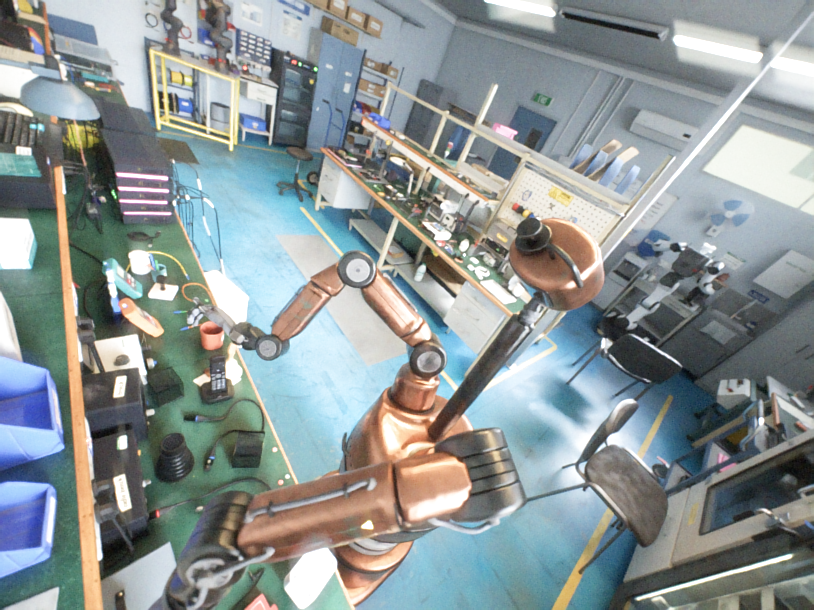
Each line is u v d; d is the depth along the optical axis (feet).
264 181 13.991
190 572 1.030
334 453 5.947
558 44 16.935
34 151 3.414
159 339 3.941
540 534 6.169
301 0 15.893
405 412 2.967
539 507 6.606
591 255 1.564
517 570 5.526
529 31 17.135
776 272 12.283
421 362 2.890
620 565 6.267
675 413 11.383
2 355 1.952
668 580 4.648
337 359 7.715
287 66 15.840
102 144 5.496
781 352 11.865
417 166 12.722
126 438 2.672
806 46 7.851
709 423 10.054
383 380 7.725
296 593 2.493
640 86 14.752
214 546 1.025
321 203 13.492
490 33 19.392
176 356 3.850
